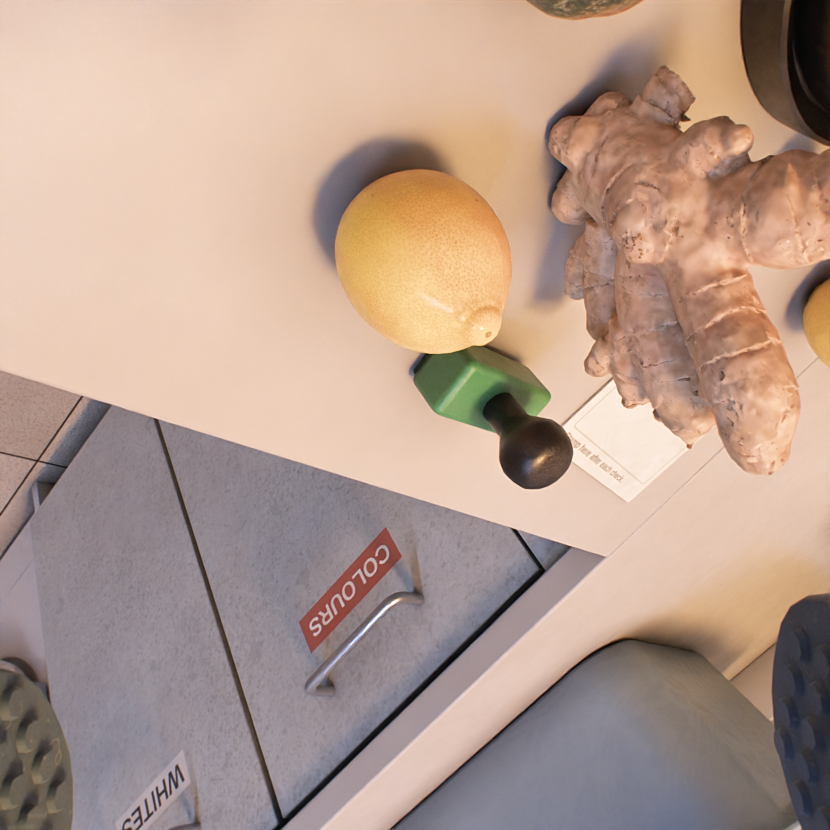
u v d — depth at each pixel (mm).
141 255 232
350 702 687
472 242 216
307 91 222
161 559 969
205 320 258
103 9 185
